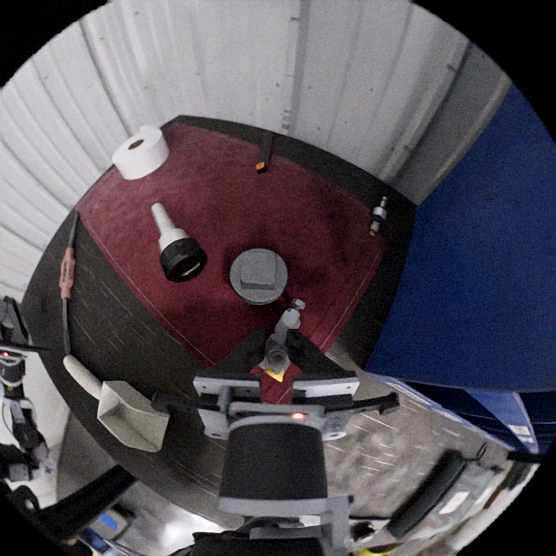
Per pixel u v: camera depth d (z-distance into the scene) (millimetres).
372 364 185
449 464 130
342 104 214
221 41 146
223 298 221
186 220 249
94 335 208
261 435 78
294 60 156
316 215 251
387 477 152
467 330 81
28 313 212
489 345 56
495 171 63
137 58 170
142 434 165
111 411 168
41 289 225
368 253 236
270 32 113
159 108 378
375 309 219
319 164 283
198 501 148
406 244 244
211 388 115
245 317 215
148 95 315
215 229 244
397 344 162
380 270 232
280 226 245
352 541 104
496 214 70
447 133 135
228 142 298
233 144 296
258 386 111
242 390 114
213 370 134
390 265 234
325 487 58
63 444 788
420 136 169
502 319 52
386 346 179
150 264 232
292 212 251
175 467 165
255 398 116
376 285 227
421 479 139
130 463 160
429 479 135
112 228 250
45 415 613
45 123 193
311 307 218
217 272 229
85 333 208
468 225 110
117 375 195
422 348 122
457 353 82
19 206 296
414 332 144
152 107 364
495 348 51
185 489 154
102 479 179
